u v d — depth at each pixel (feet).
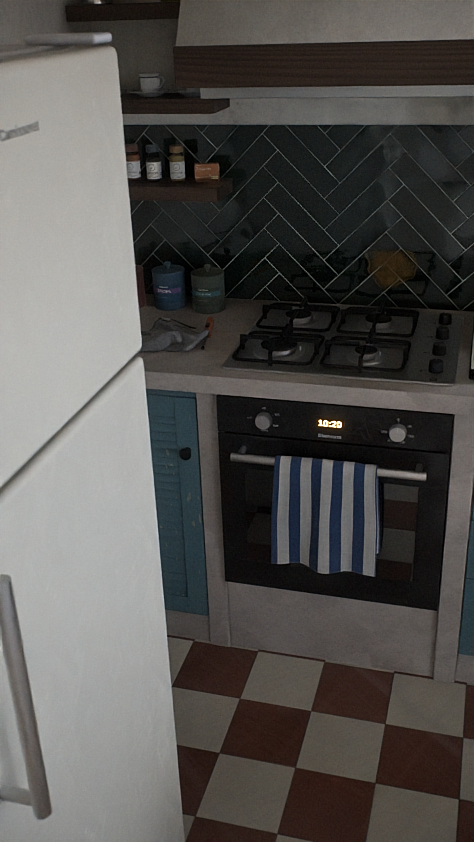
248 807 6.990
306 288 8.910
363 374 7.217
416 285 8.592
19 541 3.431
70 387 3.746
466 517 7.372
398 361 7.442
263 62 6.476
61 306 3.600
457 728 7.656
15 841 3.621
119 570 4.471
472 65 6.109
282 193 8.562
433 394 6.878
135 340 4.408
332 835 6.730
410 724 7.717
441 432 7.032
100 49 3.773
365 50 6.254
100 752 4.438
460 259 8.369
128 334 4.314
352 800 7.015
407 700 7.978
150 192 8.360
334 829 6.778
